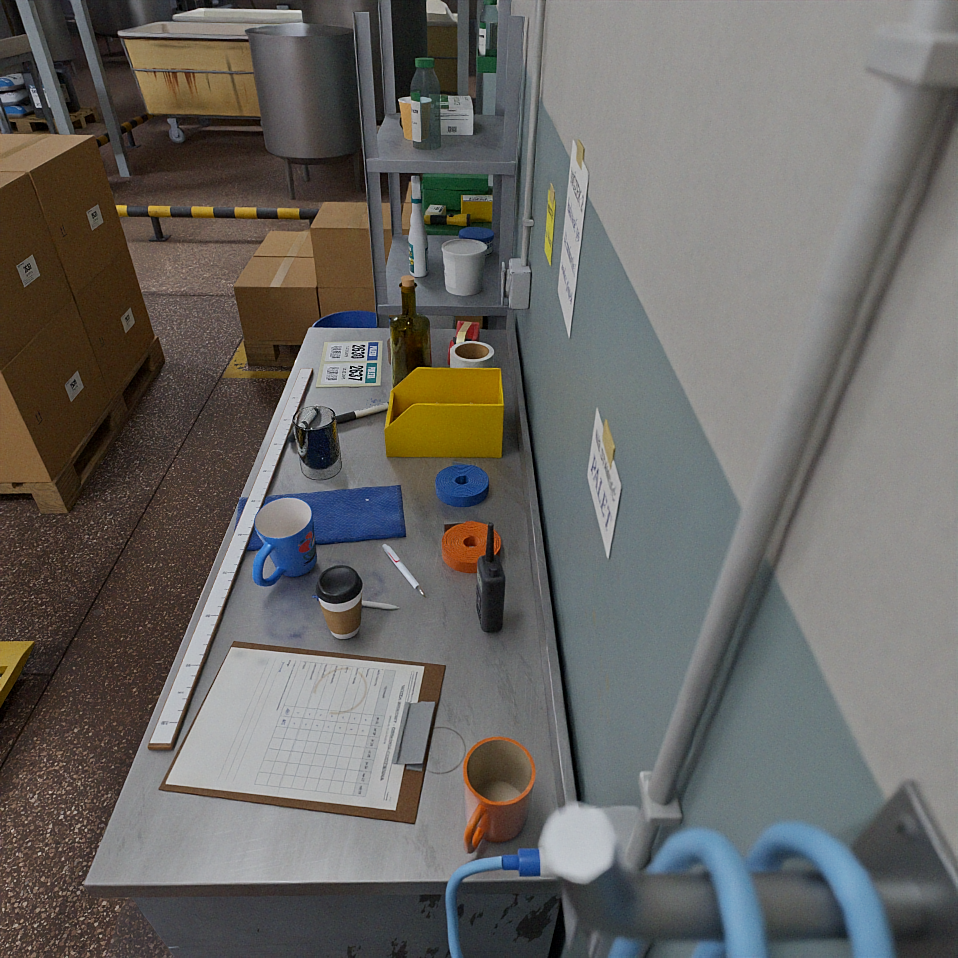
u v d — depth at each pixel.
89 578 2.331
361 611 1.072
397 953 0.933
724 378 0.376
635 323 0.570
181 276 4.410
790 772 0.299
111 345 2.976
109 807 1.722
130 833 0.800
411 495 1.299
